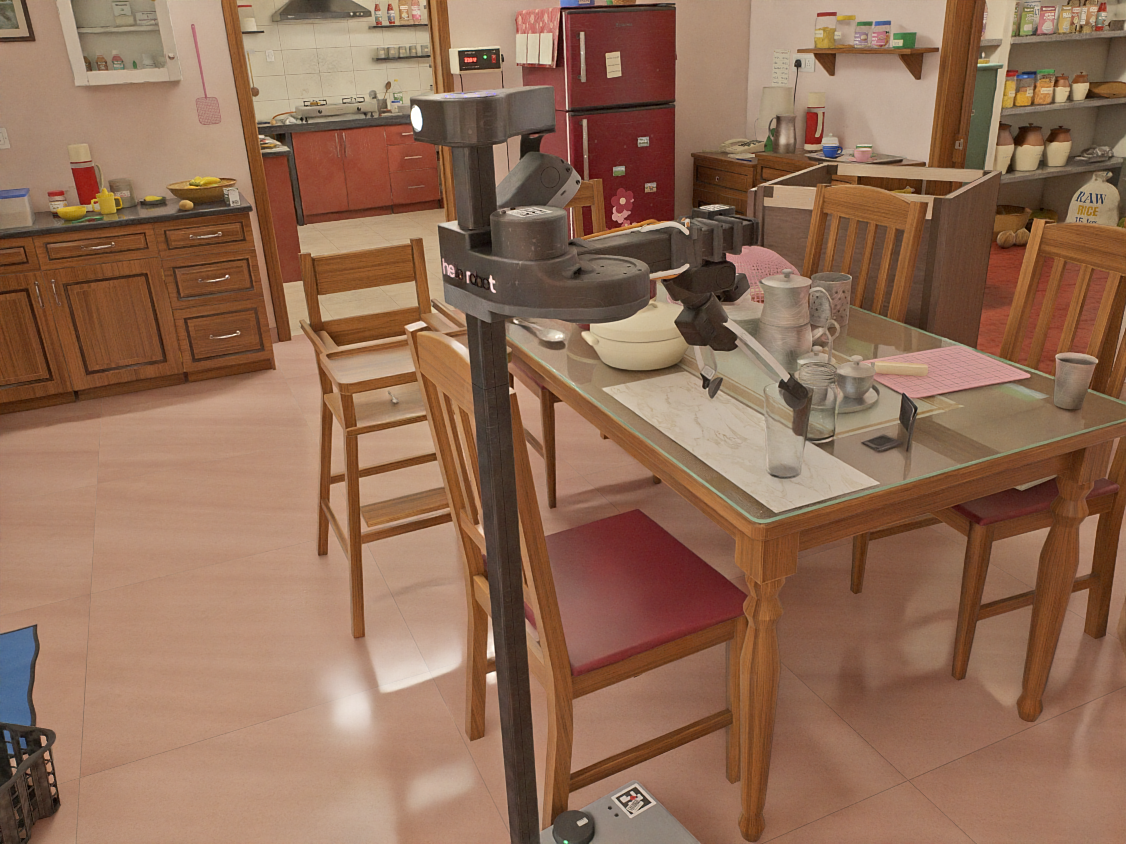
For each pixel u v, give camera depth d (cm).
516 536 122.0
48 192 405.9
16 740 191.2
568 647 164.1
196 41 422.3
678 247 115.9
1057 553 186.5
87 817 190.8
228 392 419.4
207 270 414.7
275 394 414.5
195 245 409.6
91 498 326.3
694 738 181.3
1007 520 203.8
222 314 424.5
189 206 403.2
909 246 260.4
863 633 236.3
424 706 217.9
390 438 363.7
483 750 203.7
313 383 425.6
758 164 485.5
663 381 197.7
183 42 421.0
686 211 559.7
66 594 269.4
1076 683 215.5
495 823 184.8
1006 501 205.8
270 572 275.8
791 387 138.5
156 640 246.6
